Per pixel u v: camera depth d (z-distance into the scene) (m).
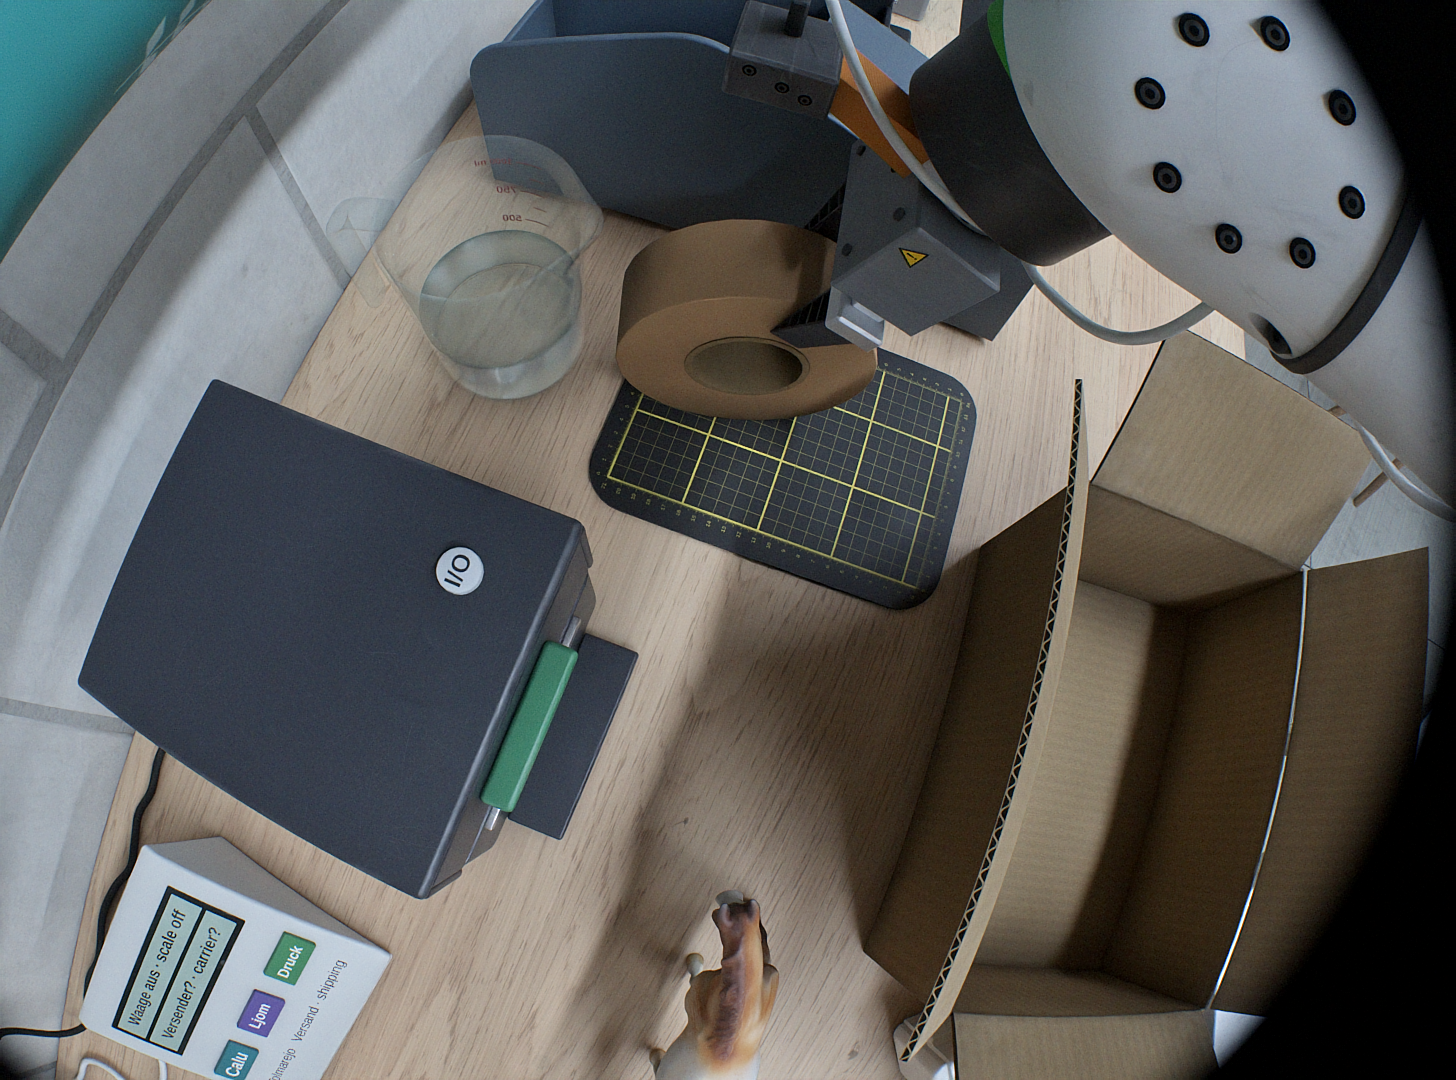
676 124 0.458
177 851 0.361
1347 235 0.068
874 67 0.270
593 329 0.546
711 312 0.393
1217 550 0.349
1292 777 0.271
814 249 0.391
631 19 0.523
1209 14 0.067
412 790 0.297
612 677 0.455
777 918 0.411
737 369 0.480
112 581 0.413
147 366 0.393
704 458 0.508
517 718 0.330
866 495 0.496
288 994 0.367
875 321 0.340
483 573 0.327
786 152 0.444
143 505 0.427
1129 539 0.384
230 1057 0.336
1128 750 0.424
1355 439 0.265
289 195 0.466
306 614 0.324
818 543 0.487
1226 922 0.266
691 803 0.439
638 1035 0.386
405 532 0.335
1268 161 0.073
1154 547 0.380
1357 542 1.319
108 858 0.424
